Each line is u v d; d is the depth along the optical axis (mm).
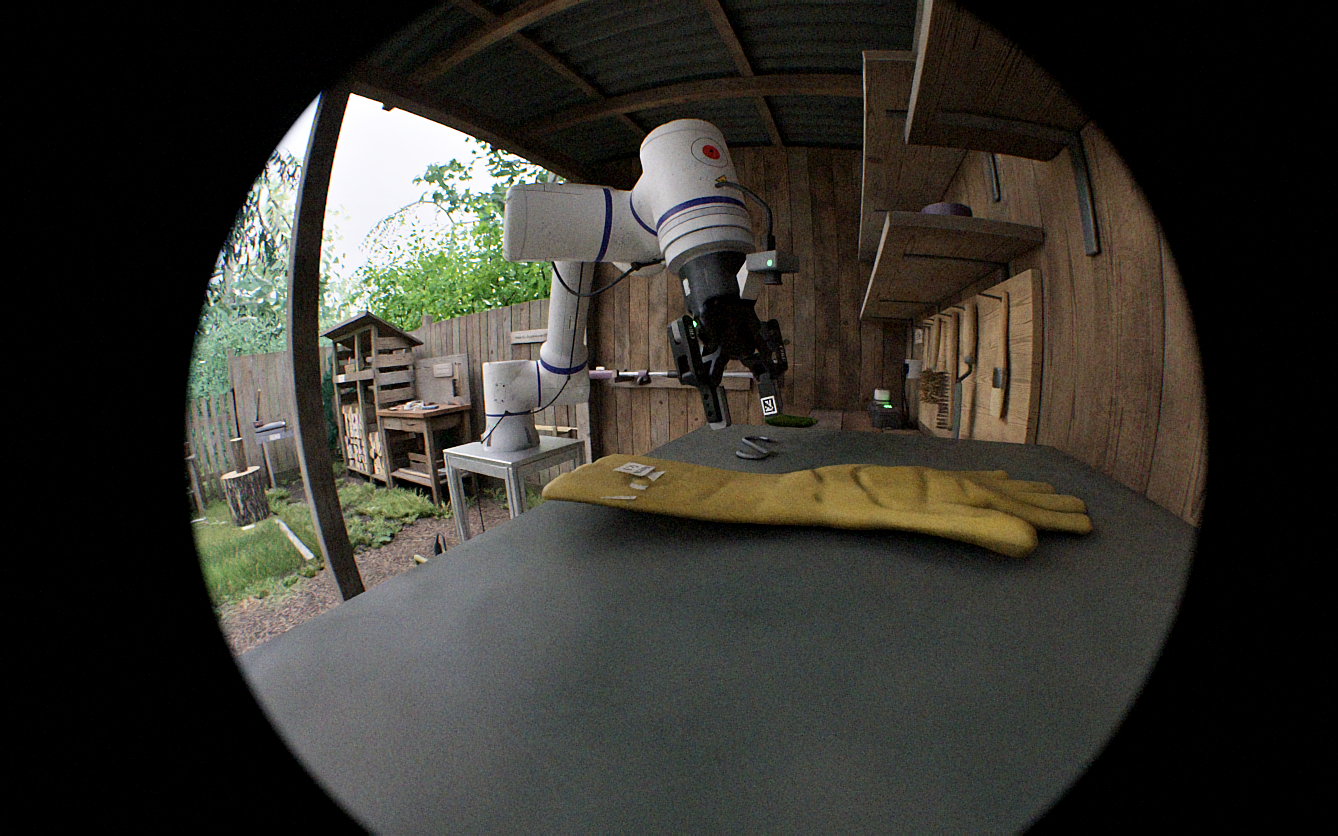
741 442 428
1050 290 381
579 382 1282
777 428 507
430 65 858
